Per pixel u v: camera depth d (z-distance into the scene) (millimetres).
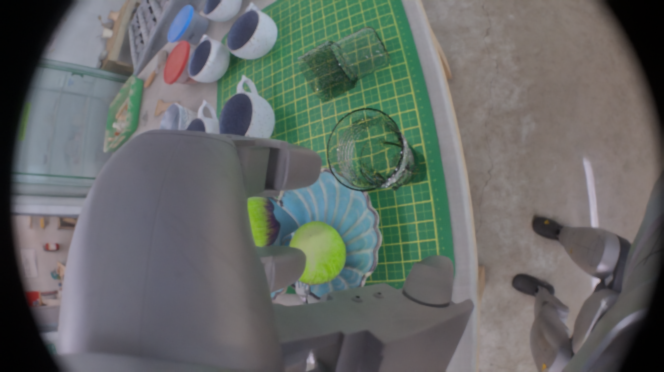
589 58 841
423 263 105
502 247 1076
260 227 425
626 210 771
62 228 3945
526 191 1033
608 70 789
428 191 394
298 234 399
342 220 439
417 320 63
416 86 405
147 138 59
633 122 737
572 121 919
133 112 879
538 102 999
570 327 875
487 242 1110
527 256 1018
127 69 2100
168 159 50
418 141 403
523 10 993
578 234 493
